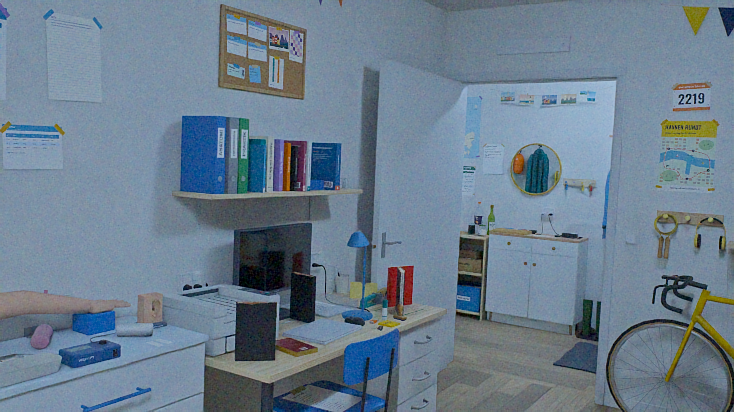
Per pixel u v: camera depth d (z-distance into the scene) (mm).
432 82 4301
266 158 2972
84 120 2415
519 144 6455
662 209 4018
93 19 2413
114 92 2511
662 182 4011
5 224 2201
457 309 6531
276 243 3141
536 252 6048
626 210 4131
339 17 3673
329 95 3649
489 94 6605
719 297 3584
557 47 4306
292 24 3344
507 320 6288
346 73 3768
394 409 3181
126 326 2321
